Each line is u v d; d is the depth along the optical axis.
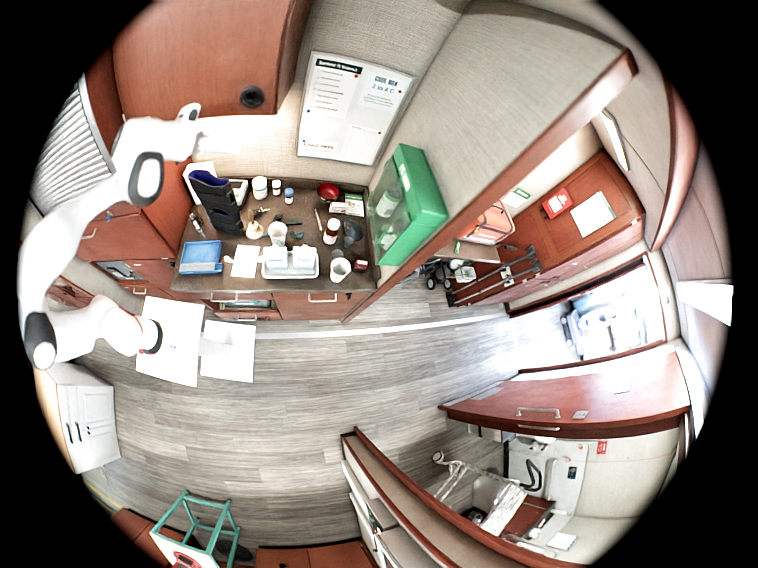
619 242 0.841
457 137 0.441
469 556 0.179
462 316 2.231
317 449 1.289
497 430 1.248
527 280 1.450
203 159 0.686
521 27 0.147
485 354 2.161
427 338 1.980
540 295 2.045
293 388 1.425
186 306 0.651
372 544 0.699
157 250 0.590
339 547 0.780
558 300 1.841
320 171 0.959
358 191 1.116
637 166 0.304
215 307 1.117
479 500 1.318
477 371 2.042
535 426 0.865
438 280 2.179
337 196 0.988
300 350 1.554
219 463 0.945
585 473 0.712
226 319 1.298
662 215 0.259
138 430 0.694
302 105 0.595
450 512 0.379
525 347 2.463
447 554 0.212
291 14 0.163
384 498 0.567
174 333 0.574
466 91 0.375
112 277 0.673
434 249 0.625
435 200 0.501
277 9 0.135
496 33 0.213
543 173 1.005
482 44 0.267
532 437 1.473
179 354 0.573
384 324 1.883
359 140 0.805
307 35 0.340
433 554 0.227
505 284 1.627
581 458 0.845
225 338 1.356
